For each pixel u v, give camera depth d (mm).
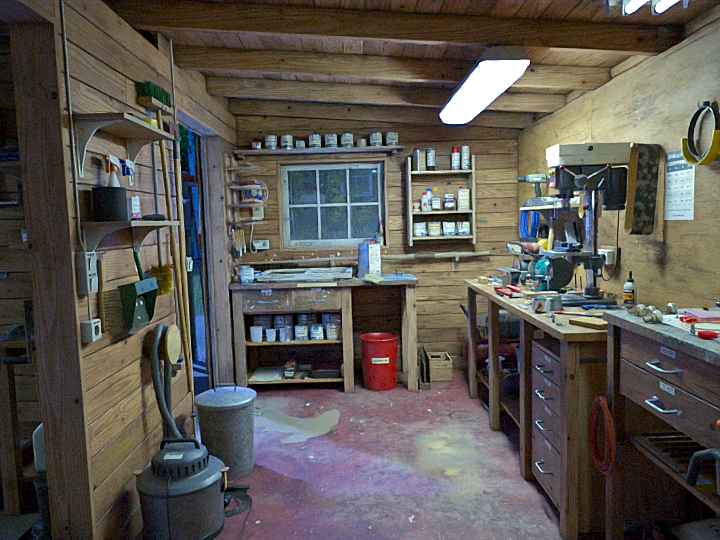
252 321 4615
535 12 2378
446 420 3542
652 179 2436
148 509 2076
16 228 2802
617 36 2460
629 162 2501
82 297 1916
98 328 1948
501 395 3406
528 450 2688
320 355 4708
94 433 1972
